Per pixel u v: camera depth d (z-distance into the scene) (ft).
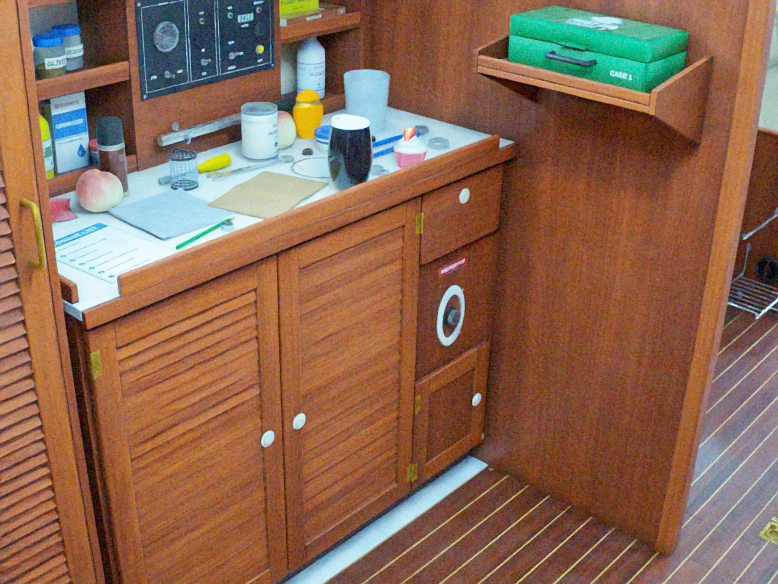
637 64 5.930
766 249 11.137
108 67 6.311
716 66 6.190
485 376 8.245
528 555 7.703
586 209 7.213
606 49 6.037
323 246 6.248
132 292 5.160
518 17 6.391
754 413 9.494
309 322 6.390
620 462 7.744
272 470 6.561
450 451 8.208
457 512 8.161
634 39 5.906
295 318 6.262
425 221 6.957
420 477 7.983
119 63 6.367
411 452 7.797
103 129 6.109
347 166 6.332
